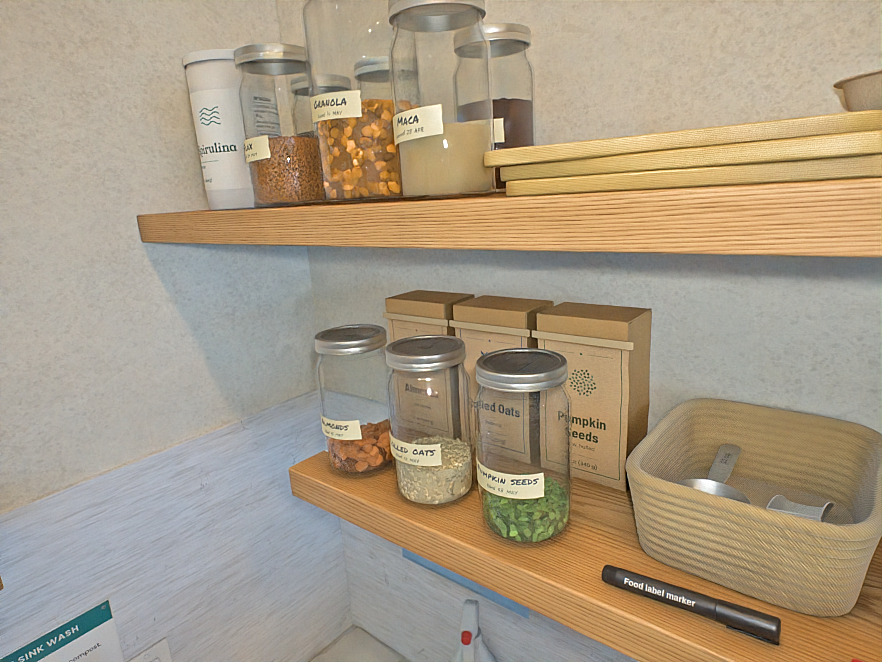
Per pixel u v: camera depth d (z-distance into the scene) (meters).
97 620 0.828
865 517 0.449
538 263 0.756
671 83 0.602
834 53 0.512
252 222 0.634
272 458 1.040
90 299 0.786
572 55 0.661
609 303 0.705
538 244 0.411
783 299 0.584
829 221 0.298
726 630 0.419
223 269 0.936
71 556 0.793
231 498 0.982
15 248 0.714
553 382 0.492
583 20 0.644
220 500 0.965
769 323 0.597
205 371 0.931
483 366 0.513
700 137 0.354
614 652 0.815
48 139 0.729
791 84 0.537
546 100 0.694
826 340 0.568
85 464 0.805
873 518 0.399
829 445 0.558
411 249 0.895
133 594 0.867
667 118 0.612
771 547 0.420
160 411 0.880
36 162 0.721
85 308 0.783
